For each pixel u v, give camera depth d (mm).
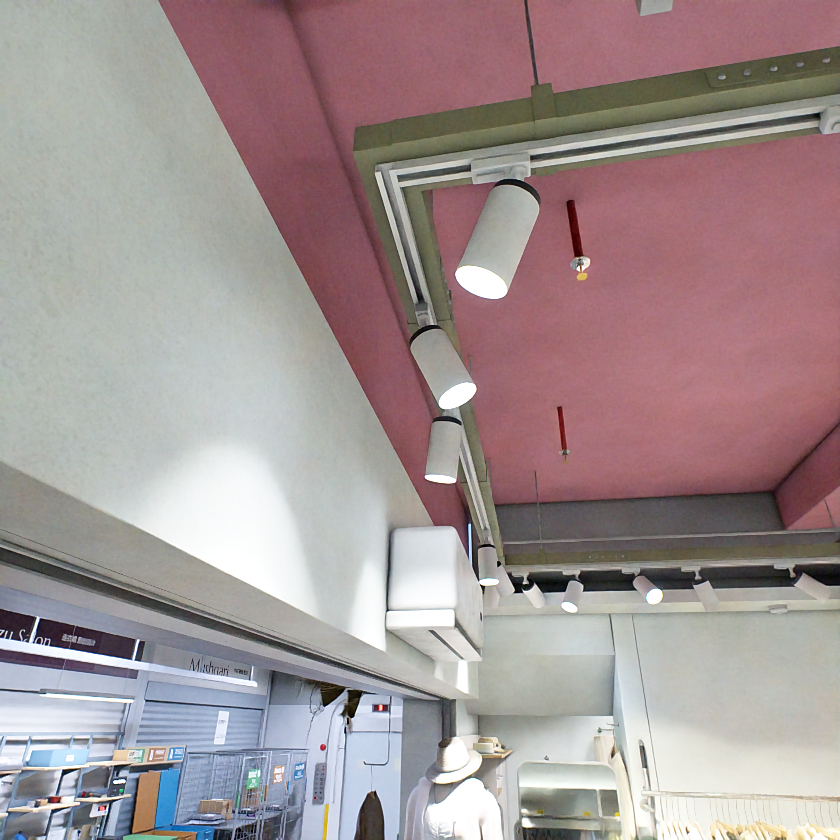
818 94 851
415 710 3811
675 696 3581
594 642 3811
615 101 883
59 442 501
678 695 3581
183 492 678
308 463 1081
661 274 2043
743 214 1802
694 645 3696
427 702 3821
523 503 4121
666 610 3743
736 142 922
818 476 3240
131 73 640
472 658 2151
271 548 899
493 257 826
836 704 3413
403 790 3605
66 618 1082
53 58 528
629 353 2472
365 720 5398
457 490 3890
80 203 548
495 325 2314
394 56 1393
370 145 945
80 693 5117
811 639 3595
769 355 2470
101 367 559
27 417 471
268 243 975
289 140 1248
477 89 1462
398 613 1547
